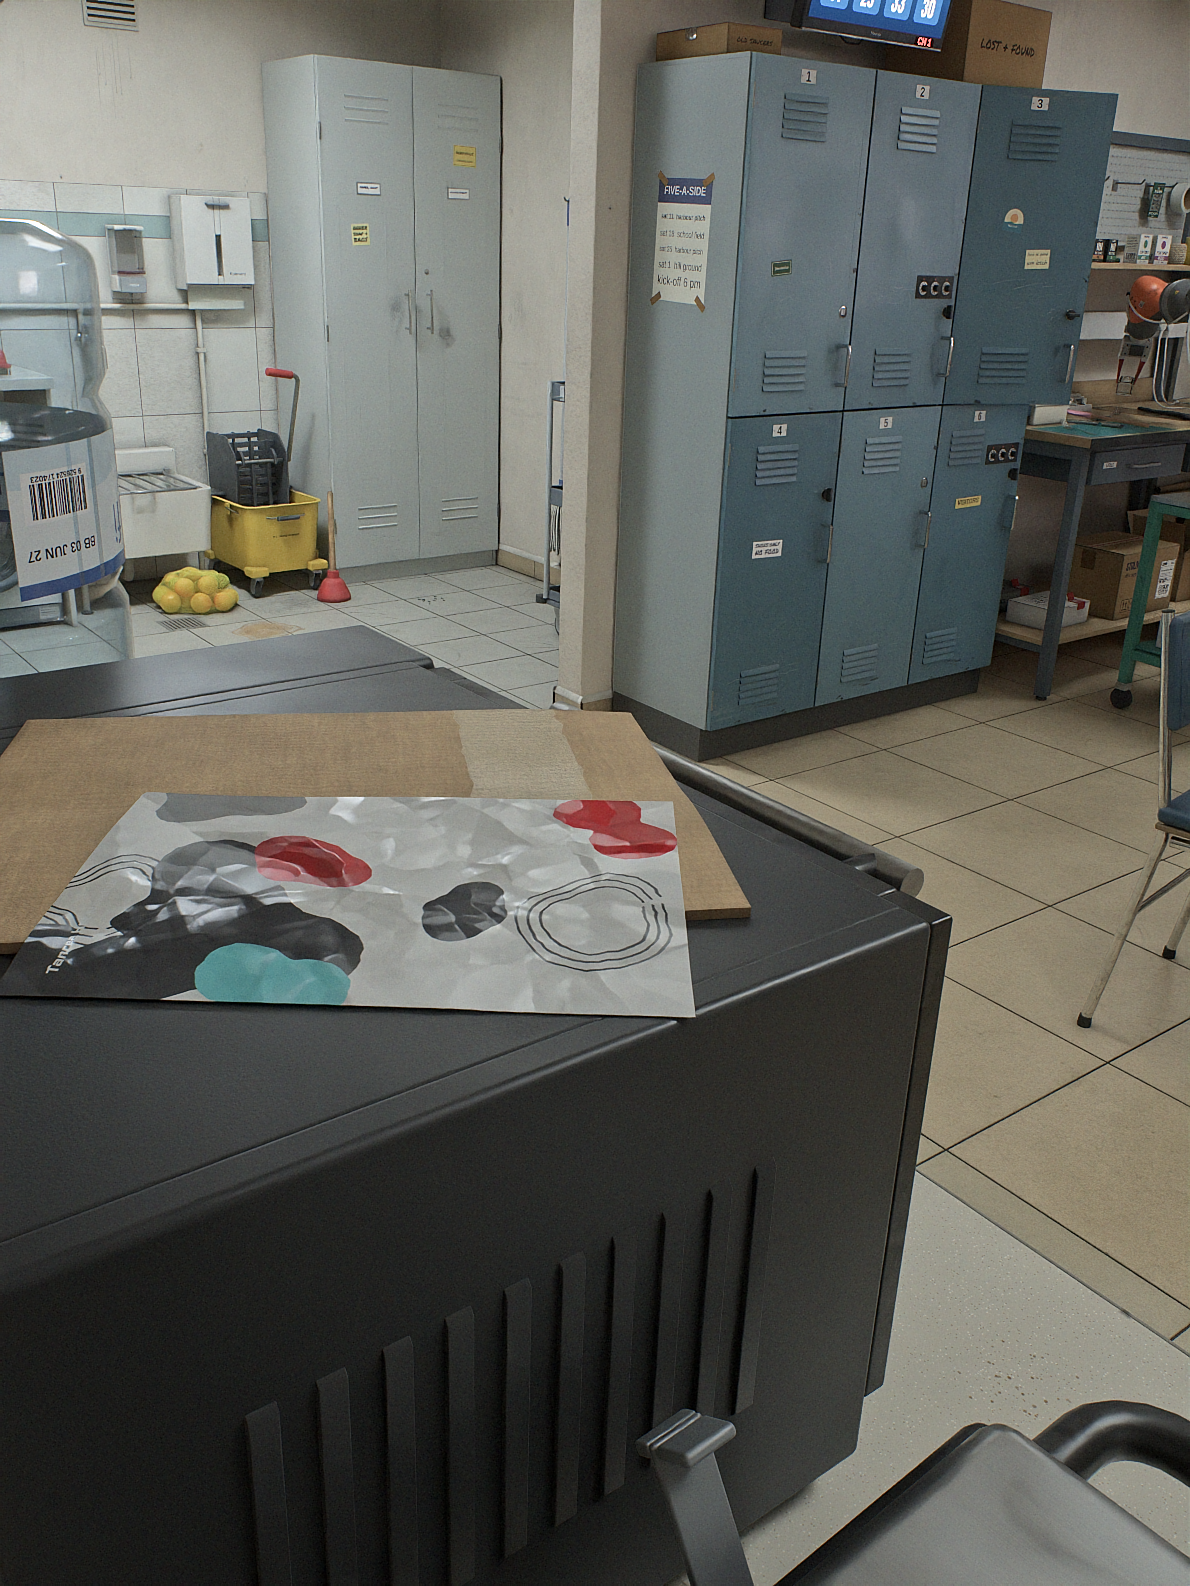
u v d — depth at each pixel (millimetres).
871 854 563
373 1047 387
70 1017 396
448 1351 388
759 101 3232
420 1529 409
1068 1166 2227
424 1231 369
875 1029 471
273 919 445
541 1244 400
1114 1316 670
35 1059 376
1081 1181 2192
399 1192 359
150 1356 327
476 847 500
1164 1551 419
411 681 702
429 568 5919
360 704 665
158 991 408
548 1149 389
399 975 421
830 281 3553
